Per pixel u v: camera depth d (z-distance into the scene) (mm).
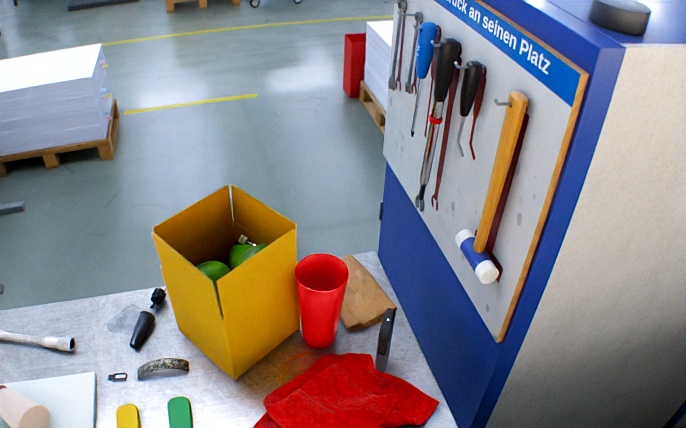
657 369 1195
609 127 621
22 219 2520
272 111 3426
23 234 2432
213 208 875
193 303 807
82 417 769
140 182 2793
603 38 569
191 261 884
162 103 3499
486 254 833
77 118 2766
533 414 1101
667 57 578
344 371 858
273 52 4202
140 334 898
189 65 3993
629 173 687
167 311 968
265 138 3164
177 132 3203
